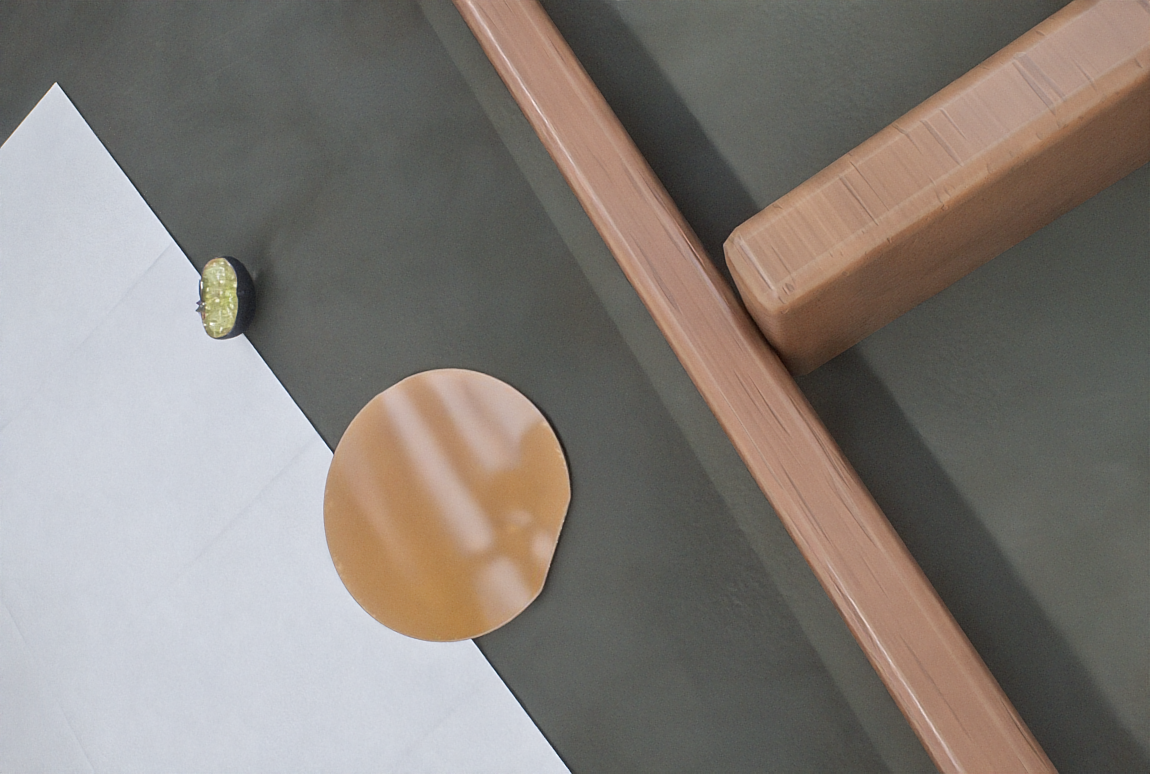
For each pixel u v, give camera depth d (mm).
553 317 152
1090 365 124
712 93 148
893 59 139
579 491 146
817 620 131
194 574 167
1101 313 124
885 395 132
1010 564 123
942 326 131
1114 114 86
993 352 128
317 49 177
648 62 153
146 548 172
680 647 137
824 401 135
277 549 162
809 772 128
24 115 202
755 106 145
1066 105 82
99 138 193
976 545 125
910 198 85
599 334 148
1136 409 121
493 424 151
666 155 149
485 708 145
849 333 120
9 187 199
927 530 128
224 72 184
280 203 174
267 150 177
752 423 110
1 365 192
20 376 189
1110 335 123
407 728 149
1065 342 125
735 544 136
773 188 142
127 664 169
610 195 121
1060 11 84
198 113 185
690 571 138
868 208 86
